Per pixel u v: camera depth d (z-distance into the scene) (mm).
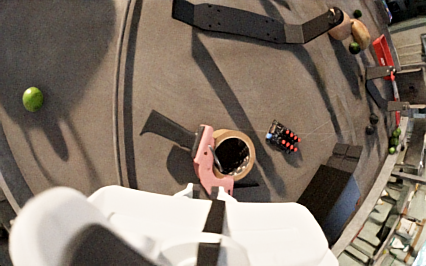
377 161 616
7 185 163
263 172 396
